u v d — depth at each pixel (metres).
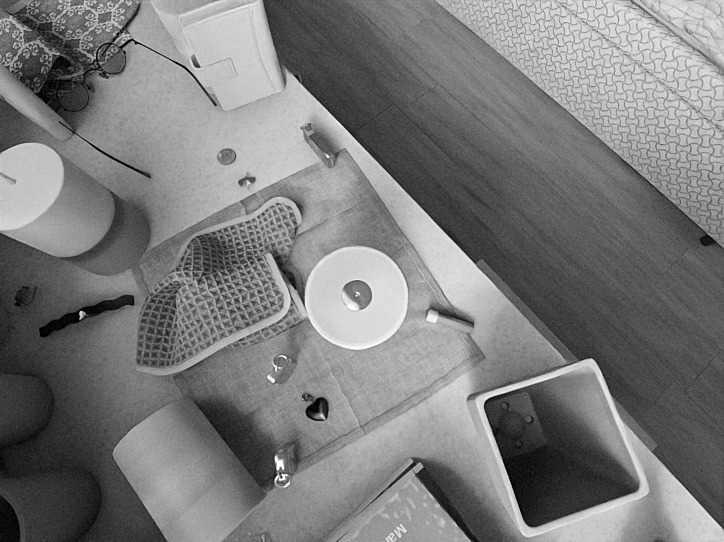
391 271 0.245
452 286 0.354
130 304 0.347
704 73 0.855
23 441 0.312
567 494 0.246
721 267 1.118
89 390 0.334
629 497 0.224
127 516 0.305
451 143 1.256
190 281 0.315
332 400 0.326
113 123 0.413
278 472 0.262
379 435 0.319
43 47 0.394
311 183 0.385
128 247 0.346
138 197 0.387
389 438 0.318
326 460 0.314
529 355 0.335
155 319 0.332
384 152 1.251
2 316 0.345
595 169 1.218
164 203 0.384
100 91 0.426
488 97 1.304
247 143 0.402
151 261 0.366
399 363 0.334
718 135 0.914
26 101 0.352
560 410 0.294
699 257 1.128
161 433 0.264
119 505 0.307
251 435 0.320
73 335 0.348
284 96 0.418
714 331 1.065
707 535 0.291
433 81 1.327
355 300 0.241
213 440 0.282
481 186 1.209
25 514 0.233
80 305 0.356
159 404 0.329
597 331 1.073
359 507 0.298
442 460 0.313
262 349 0.340
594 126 1.183
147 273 0.362
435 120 1.282
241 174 0.391
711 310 1.082
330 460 0.314
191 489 0.250
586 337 1.069
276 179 0.389
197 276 0.320
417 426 0.320
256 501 0.265
